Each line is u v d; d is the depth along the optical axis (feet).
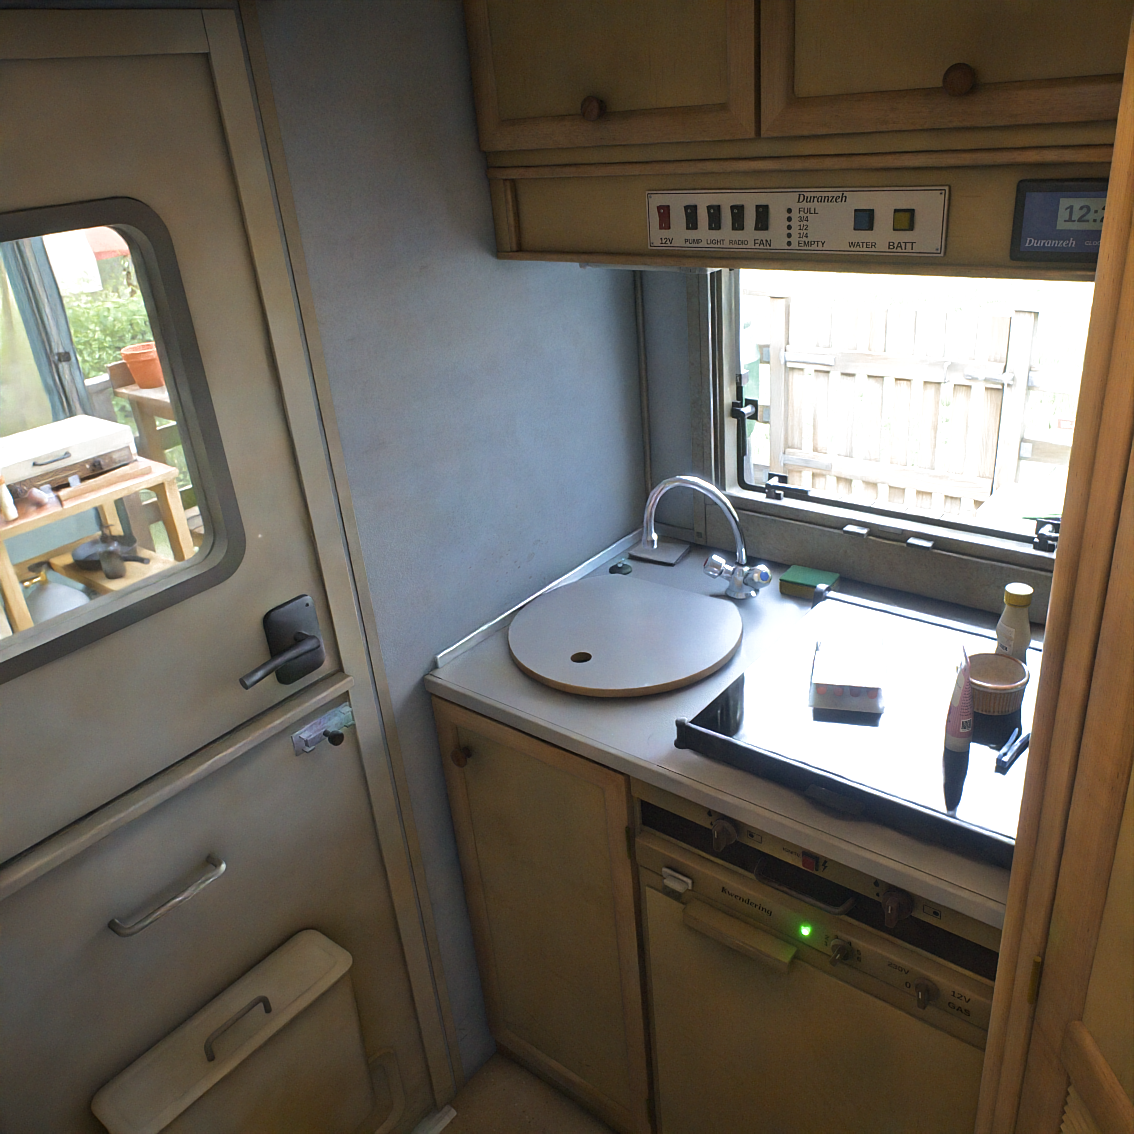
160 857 4.148
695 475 6.030
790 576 5.585
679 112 3.946
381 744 4.989
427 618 5.075
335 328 4.248
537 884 5.282
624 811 4.526
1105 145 3.125
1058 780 2.483
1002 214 3.435
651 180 4.248
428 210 4.511
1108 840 2.300
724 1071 4.824
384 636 4.863
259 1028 4.340
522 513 5.490
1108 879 2.335
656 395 6.103
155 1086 4.121
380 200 4.290
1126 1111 2.330
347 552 4.565
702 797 4.145
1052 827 2.539
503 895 5.550
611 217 4.448
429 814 5.415
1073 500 2.235
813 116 3.613
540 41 4.243
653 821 4.524
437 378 4.775
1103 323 2.056
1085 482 2.202
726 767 4.247
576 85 4.216
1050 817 2.545
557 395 5.510
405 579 4.893
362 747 4.889
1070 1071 2.575
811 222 3.857
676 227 4.240
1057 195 3.270
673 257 4.278
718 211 4.073
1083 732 2.345
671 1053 5.055
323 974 4.582
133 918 4.108
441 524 5.009
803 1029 4.328
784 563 5.873
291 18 3.786
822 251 3.875
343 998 4.660
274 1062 4.397
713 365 5.736
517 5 4.245
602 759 4.466
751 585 5.472
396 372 4.566
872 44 3.419
